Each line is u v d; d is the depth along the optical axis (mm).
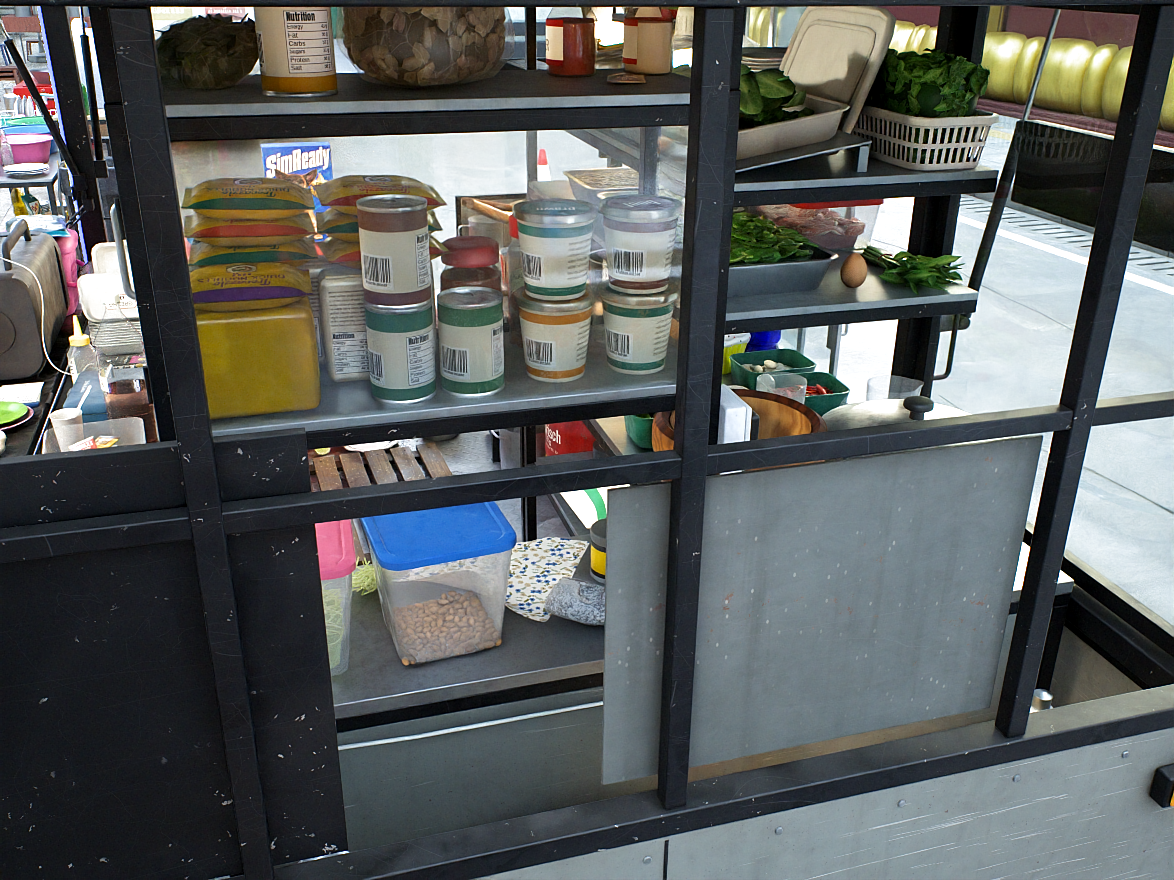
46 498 816
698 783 1133
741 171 1562
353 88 1151
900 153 1649
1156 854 1365
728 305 1648
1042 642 1158
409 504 880
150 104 710
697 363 903
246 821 954
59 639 863
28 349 2453
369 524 1371
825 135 1629
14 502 810
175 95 1076
